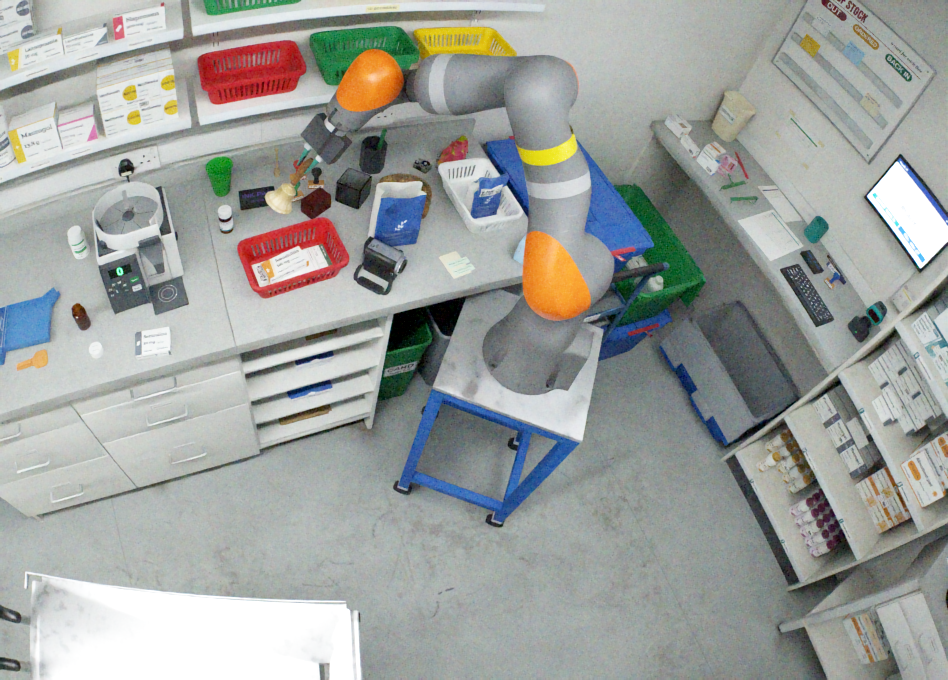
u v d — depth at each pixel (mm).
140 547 1869
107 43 968
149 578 1820
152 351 1301
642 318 2509
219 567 1915
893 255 1897
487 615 2042
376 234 1580
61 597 975
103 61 1099
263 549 1993
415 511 2204
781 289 1988
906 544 1962
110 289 1285
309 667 1053
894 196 1751
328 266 1477
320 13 1161
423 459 2324
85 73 1160
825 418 2180
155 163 1473
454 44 1652
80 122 1092
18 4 833
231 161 1568
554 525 2288
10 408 1142
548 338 1411
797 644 2169
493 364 1563
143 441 1627
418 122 1884
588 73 1979
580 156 1122
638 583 2218
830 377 1935
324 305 1503
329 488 2176
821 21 1802
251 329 1420
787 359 2576
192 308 1412
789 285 1988
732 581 2293
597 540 2288
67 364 1245
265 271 1483
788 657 2128
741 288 2754
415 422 2401
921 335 1574
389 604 1992
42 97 1136
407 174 1718
